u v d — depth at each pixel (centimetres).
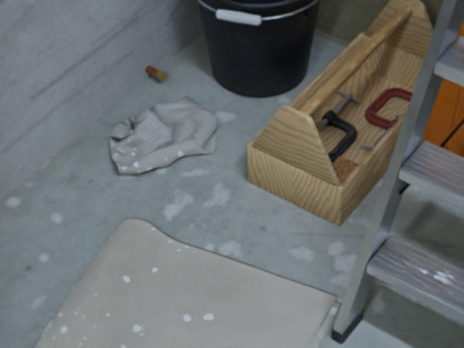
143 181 215.4
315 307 193.1
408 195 213.4
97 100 225.1
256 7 212.0
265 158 207.8
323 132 224.3
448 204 211.8
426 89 161.9
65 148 221.8
